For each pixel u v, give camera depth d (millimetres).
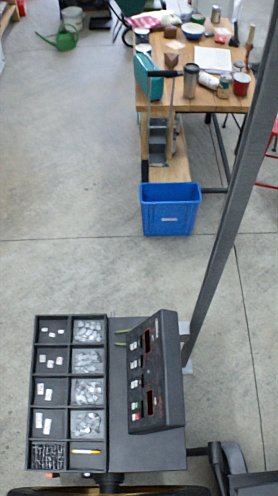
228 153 2992
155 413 977
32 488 1151
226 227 948
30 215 2693
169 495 972
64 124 3188
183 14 2362
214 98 1882
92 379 1265
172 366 1005
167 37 2206
